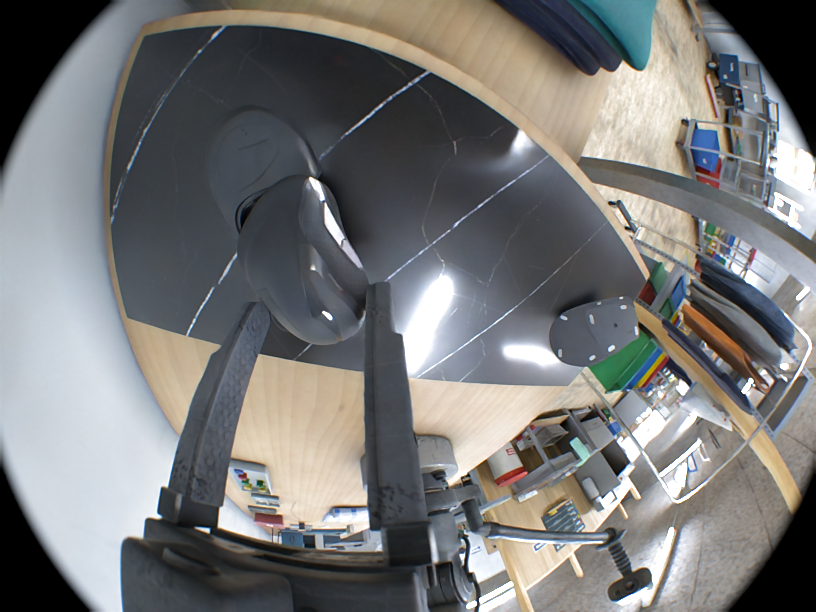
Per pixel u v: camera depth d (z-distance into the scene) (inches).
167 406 6.69
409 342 7.27
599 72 4.78
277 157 3.20
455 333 7.50
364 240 5.15
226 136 2.72
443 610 4.76
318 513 21.35
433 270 6.00
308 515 21.89
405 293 6.22
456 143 4.23
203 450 2.02
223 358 3.05
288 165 3.36
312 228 3.49
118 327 4.18
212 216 3.82
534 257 6.45
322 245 3.74
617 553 7.24
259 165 3.17
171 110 2.02
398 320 6.68
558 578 55.05
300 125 3.36
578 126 6.64
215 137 2.69
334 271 3.93
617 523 78.15
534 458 106.40
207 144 2.78
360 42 2.55
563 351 7.43
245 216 3.99
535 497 83.44
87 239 2.14
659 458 144.15
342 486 14.96
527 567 50.93
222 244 4.25
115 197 2.35
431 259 5.81
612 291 8.52
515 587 44.31
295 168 3.44
